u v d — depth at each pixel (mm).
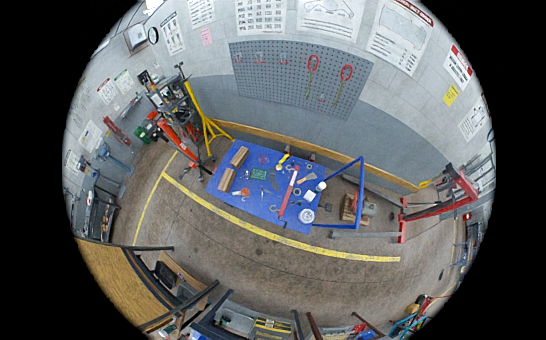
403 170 1164
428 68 238
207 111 1672
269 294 999
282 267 1198
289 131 1503
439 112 390
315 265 1200
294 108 1175
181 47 692
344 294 929
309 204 1083
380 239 1282
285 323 609
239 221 1472
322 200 1623
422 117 557
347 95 817
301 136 1502
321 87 856
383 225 1384
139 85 1342
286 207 1085
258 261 1230
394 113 722
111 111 848
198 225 1399
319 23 420
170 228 1313
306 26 467
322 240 1361
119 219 1104
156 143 2137
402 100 589
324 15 353
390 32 241
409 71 375
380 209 1515
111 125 954
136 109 1573
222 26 529
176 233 1292
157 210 1415
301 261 1235
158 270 751
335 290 984
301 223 1015
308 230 983
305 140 1537
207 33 581
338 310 788
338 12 298
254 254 1273
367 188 1515
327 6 284
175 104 1249
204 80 1130
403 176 1244
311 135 1421
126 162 1669
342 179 1670
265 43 648
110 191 1149
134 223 1190
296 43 598
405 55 305
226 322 527
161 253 919
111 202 1058
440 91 271
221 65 917
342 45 506
